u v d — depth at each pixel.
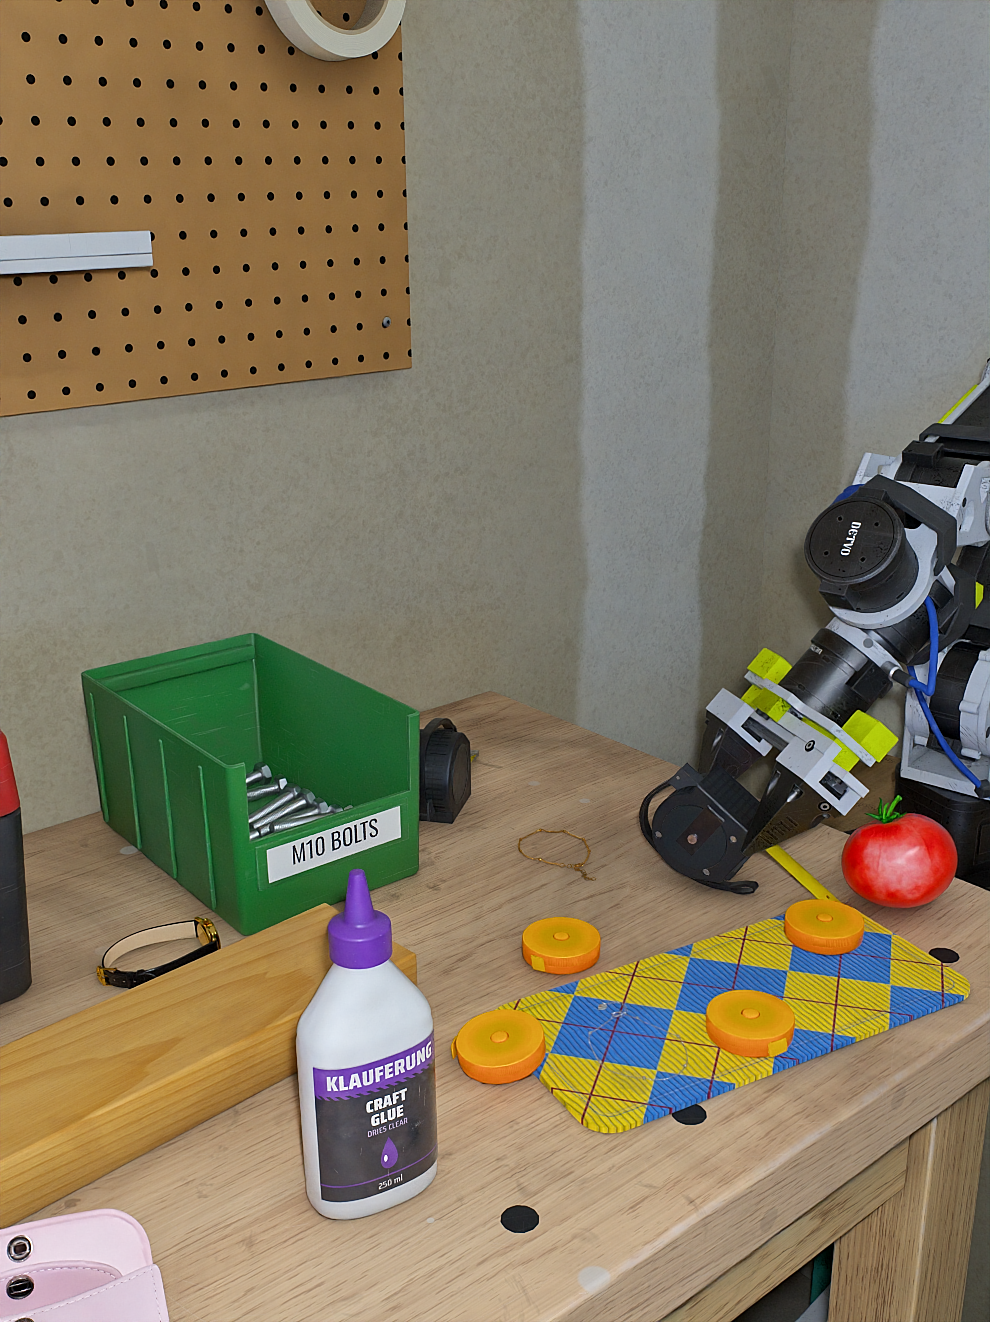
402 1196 0.670
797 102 1.412
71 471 1.020
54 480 1.014
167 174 0.987
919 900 0.910
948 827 1.083
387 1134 0.654
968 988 0.839
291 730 1.104
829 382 1.458
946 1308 0.999
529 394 1.291
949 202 1.309
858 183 1.379
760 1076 0.762
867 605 0.883
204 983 0.793
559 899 0.956
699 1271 0.677
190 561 1.103
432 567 1.267
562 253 1.275
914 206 1.338
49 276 0.950
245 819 0.884
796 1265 0.859
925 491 0.907
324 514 1.175
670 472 1.444
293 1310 0.612
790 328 1.481
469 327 1.226
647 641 1.487
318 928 0.849
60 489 1.018
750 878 0.981
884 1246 0.972
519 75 1.194
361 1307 0.613
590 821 1.071
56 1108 0.688
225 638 1.110
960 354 1.336
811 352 1.467
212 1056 0.728
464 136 1.172
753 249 1.442
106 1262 0.612
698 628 1.538
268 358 1.076
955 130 1.289
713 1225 0.675
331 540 1.187
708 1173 0.692
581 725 1.452
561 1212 0.668
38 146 0.924
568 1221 0.662
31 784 1.062
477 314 1.228
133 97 0.957
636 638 1.474
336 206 1.082
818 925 0.884
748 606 1.586
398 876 0.981
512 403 1.281
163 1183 0.691
